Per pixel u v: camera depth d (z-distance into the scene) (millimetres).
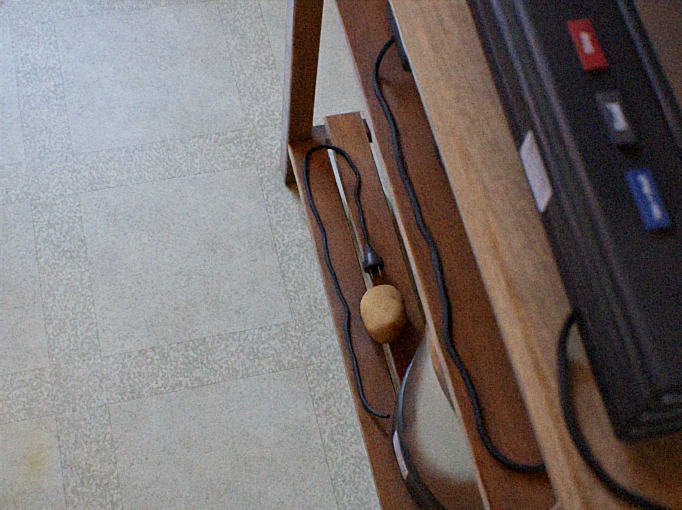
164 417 1527
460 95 739
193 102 1806
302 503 1481
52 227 1666
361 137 1639
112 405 1530
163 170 1734
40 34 1852
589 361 634
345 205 1728
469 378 904
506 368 918
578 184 621
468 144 719
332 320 1495
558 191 649
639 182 616
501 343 930
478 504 1189
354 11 1106
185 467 1493
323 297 1642
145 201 1702
